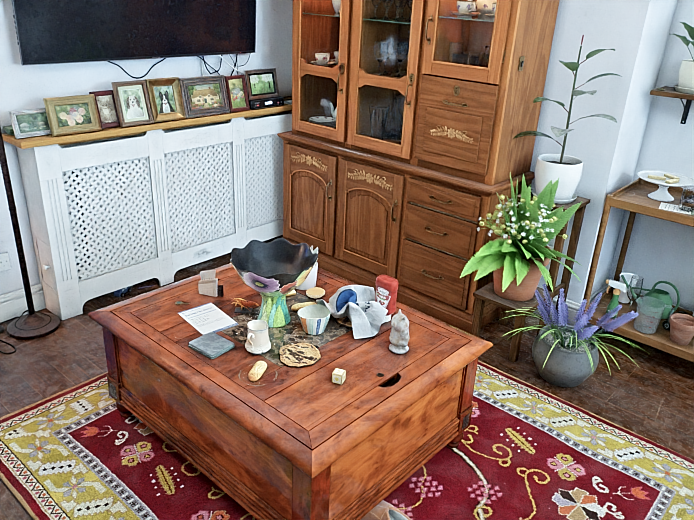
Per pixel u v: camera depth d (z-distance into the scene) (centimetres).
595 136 293.2
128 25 300.7
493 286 302.8
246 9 347.1
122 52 303.2
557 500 214.7
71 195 295.3
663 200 289.5
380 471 194.7
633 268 334.6
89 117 291.4
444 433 219.5
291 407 180.6
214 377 192.4
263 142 373.6
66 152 286.4
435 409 211.1
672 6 285.9
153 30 311.0
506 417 254.2
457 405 223.9
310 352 205.7
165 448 229.3
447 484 218.9
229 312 229.8
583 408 263.6
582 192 304.6
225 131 349.1
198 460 206.5
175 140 326.9
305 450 164.5
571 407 262.4
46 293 314.9
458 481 220.4
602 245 318.8
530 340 312.2
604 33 278.5
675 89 286.5
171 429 214.7
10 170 289.9
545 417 255.5
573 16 285.4
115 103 301.5
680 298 322.8
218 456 198.5
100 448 228.1
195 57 343.5
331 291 248.8
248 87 354.1
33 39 272.1
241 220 378.0
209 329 218.1
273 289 208.6
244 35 352.2
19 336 292.9
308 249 224.6
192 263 360.0
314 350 206.6
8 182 273.5
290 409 179.7
